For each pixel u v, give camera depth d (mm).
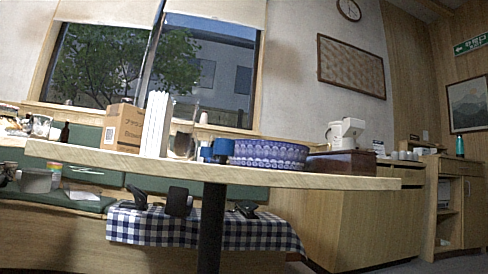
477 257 1578
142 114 508
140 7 1563
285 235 1142
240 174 360
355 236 1306
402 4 2366
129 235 955
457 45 2159
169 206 1075
